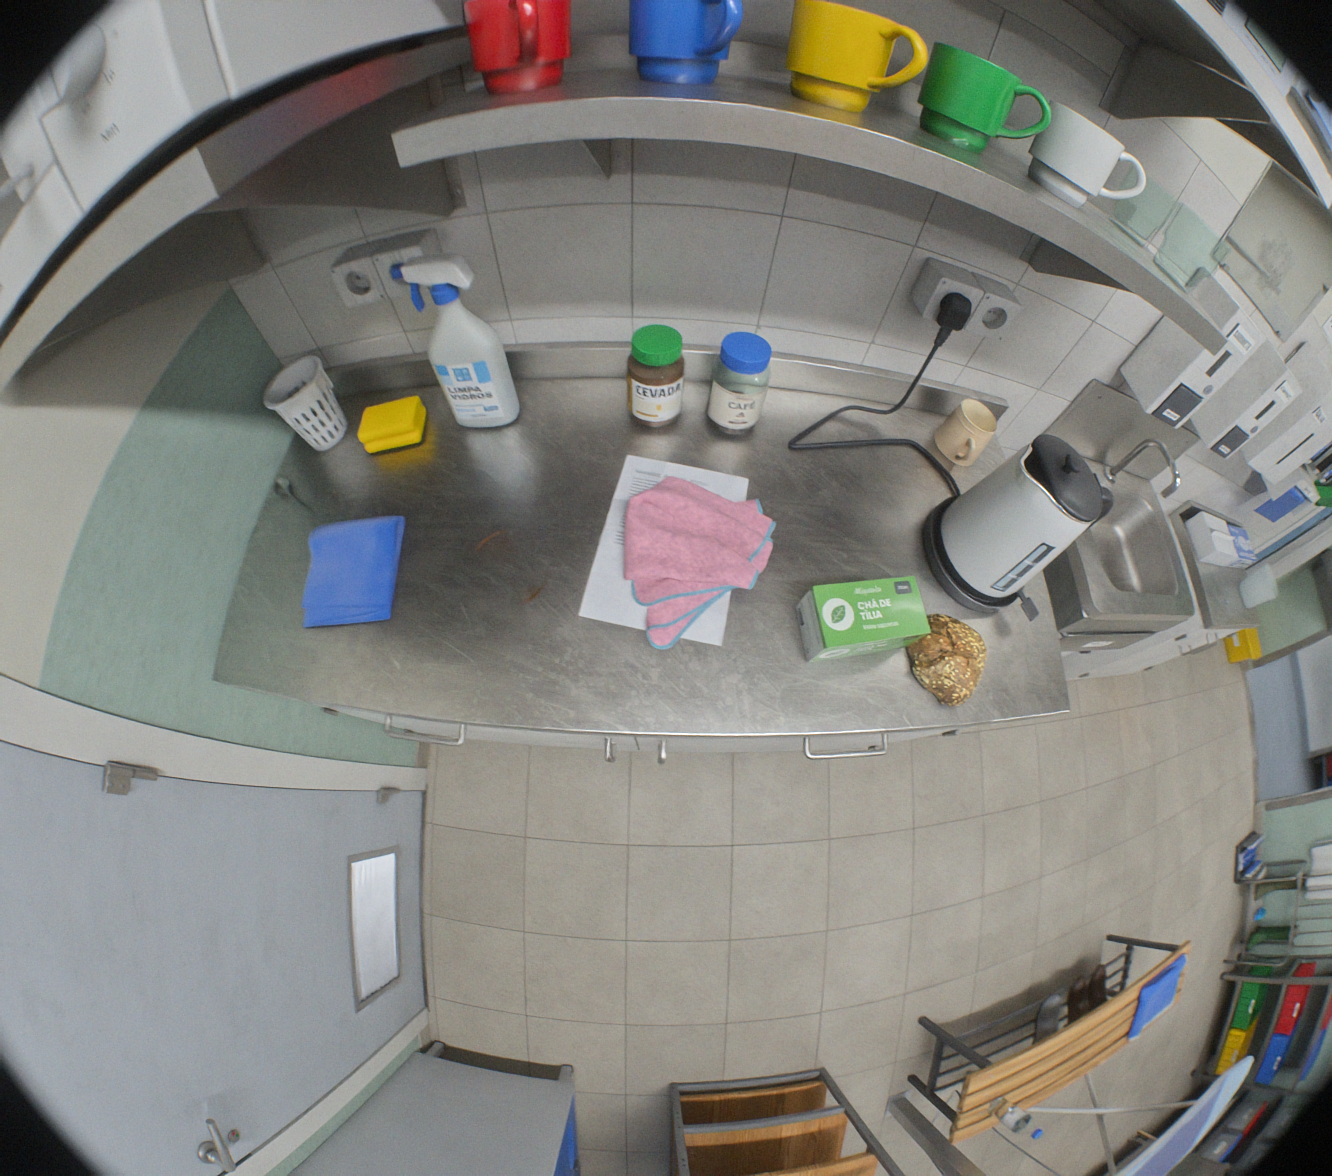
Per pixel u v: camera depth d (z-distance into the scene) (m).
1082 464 0.400
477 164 0.355
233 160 0.078
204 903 0.368
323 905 0.672
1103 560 0.795
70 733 0.208
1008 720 0.515
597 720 0.495
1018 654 0.546
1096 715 1.415
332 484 0.593
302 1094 0.349
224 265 0.319
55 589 0.204
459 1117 0.571
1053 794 1.298
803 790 1.310
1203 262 0.254
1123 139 0.178
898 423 0.684
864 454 0.652
